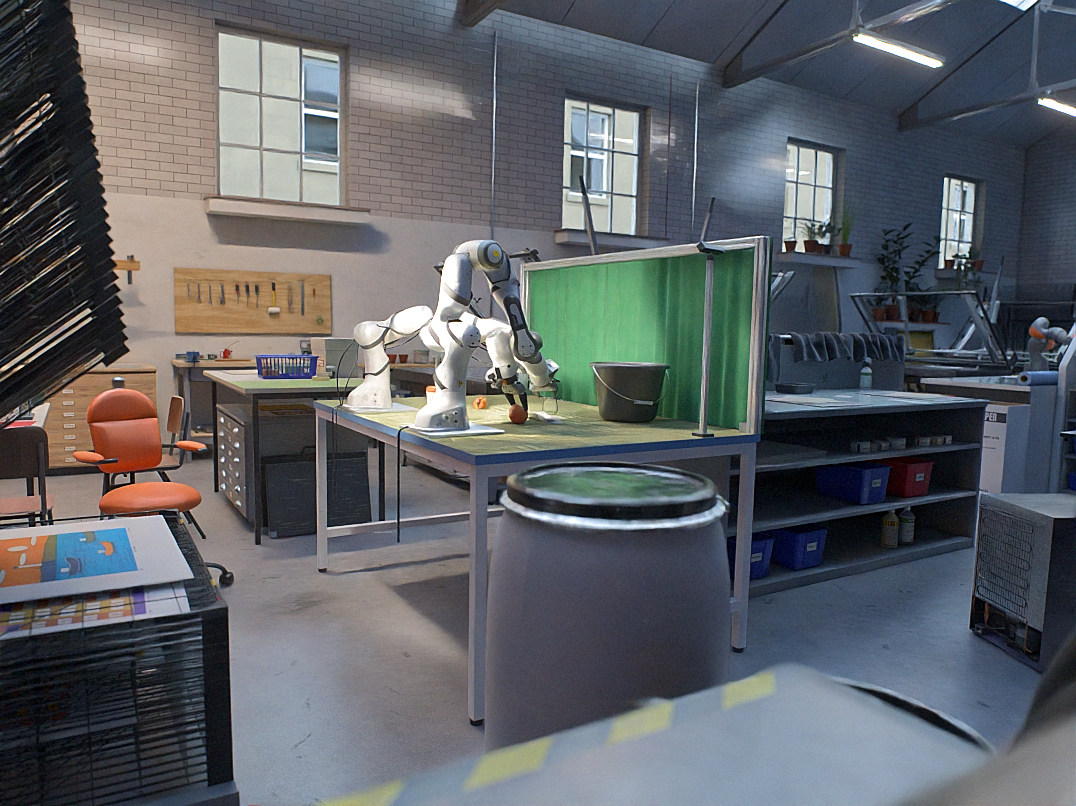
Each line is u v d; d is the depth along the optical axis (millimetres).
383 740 2363
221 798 1799
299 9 7553
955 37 10852
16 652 1777
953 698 2701
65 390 6119
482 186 8748
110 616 1787
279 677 2767
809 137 11350
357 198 8037
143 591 1956
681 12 9289
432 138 8389
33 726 1629
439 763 2245
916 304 13055
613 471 1732
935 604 3656
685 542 1410
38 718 1747
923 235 12974
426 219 8447
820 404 3988
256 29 7462
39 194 1544
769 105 10879
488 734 1565
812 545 3999
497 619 1501
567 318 4133
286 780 2138
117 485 3669
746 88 10628
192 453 7401
